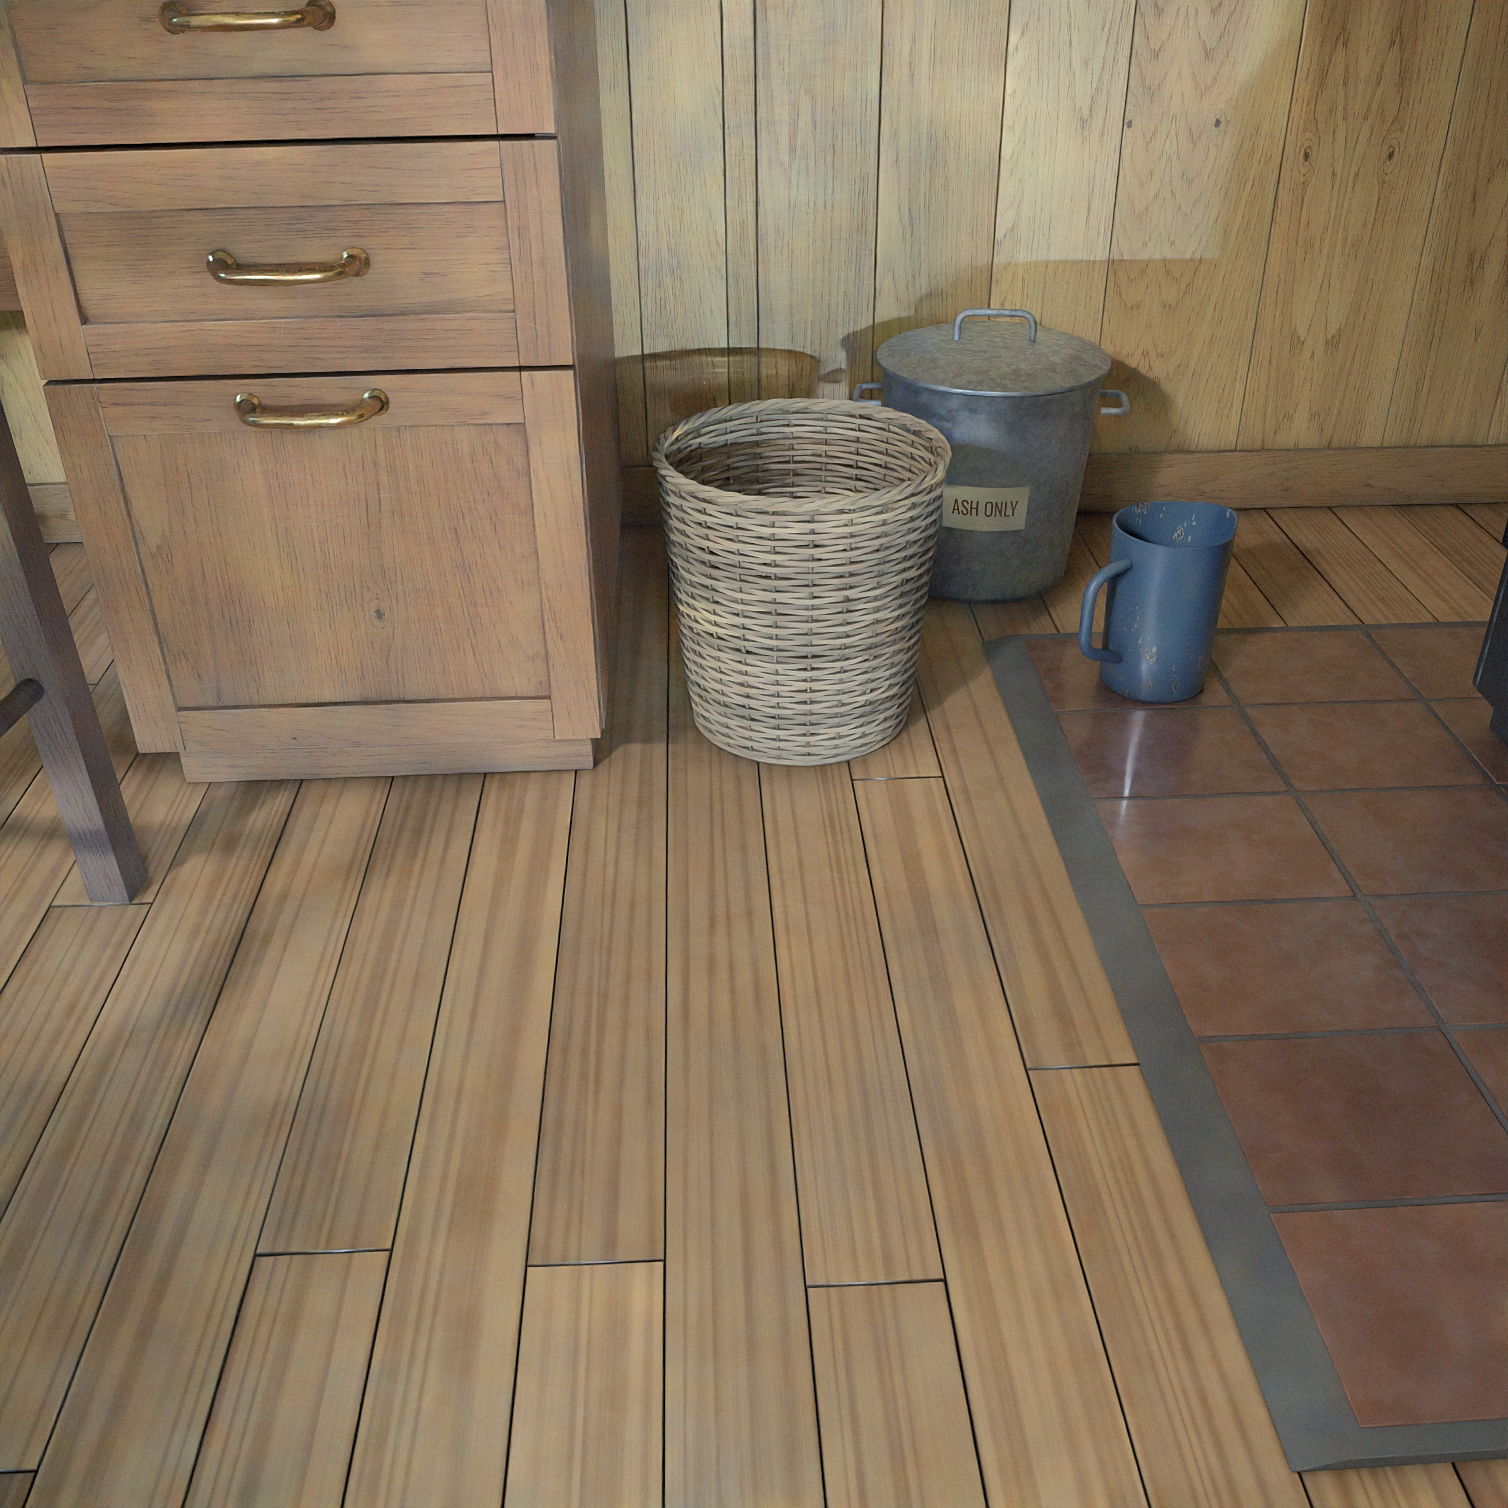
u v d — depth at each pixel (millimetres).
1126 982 1101
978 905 1189
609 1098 1010
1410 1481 769
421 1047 1055
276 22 946
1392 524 1827
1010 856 1244
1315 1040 1036
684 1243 906
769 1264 892
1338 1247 884
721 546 1250
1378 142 1655
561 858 1249
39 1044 1061
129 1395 819
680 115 1606
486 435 1150
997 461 1546
